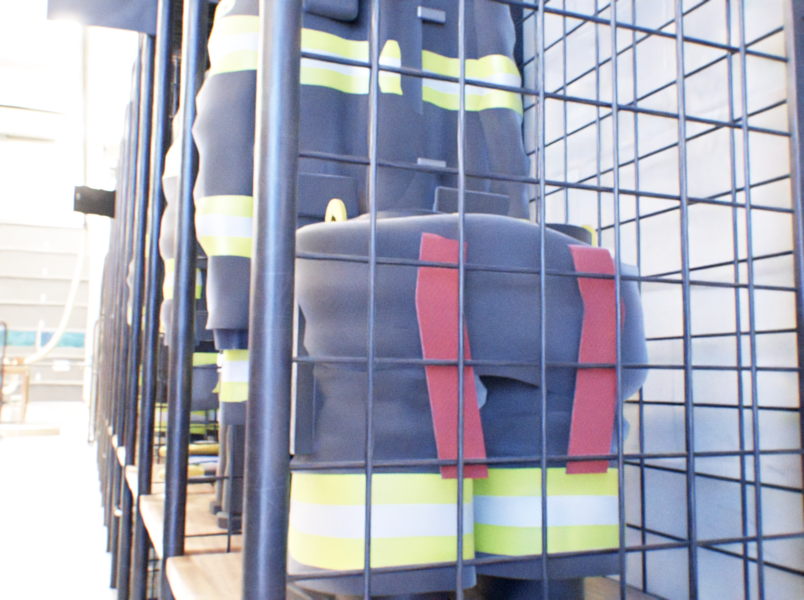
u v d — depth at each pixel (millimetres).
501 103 1160
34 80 13773
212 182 1013
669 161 1014
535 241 697
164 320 1563
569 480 720
